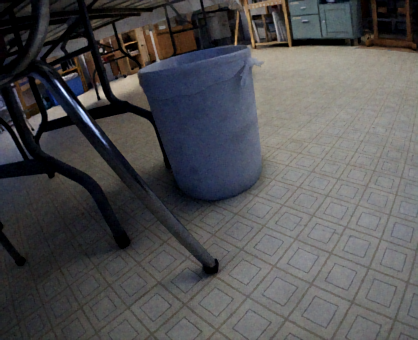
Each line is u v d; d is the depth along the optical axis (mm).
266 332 317
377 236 407
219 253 468
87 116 282
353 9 2244
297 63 1902
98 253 524
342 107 950
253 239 480
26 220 702
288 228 484
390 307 289
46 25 200
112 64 3603
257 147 611
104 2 1210
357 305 312
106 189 766
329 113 920
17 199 853
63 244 569
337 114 899
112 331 353
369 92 1057
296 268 401
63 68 3234
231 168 565
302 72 1592
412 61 1558
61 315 386
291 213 517
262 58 2414
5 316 382
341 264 382
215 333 331
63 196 788
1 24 679
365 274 351
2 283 468
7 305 408
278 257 430
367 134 727
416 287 297
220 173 565
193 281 423
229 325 339
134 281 443
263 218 524
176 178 653
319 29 2593
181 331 342
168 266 462
